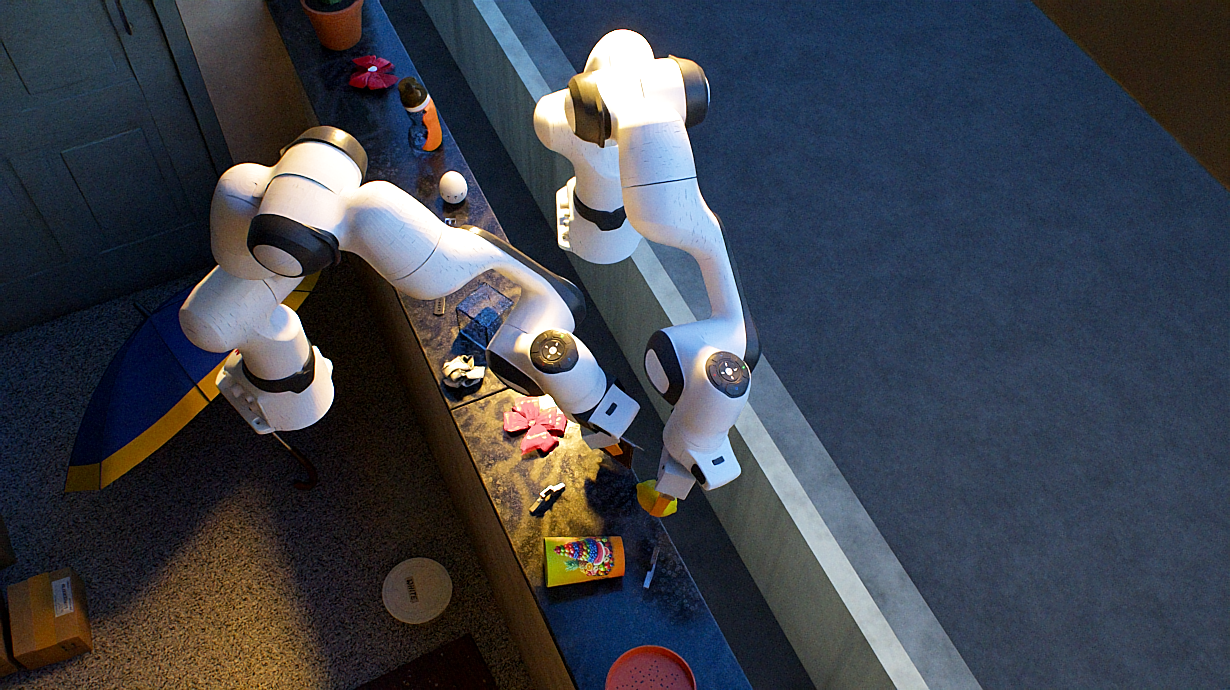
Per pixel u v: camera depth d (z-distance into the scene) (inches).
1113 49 11.12
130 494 114.58
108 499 114.17
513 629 103.61
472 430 79.27
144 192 119.16
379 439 119.21
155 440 96.39
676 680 69.32
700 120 66.43
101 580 109.09
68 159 111.69
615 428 66.84
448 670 104.61
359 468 117.14
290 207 56.71
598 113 63.71
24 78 102.80
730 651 70.53
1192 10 10.07
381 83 98.10
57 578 105.16
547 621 71.37
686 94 64.86
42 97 105.40
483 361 82.66
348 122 96.57
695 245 64.36
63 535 111.71
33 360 123.71
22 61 101.43
